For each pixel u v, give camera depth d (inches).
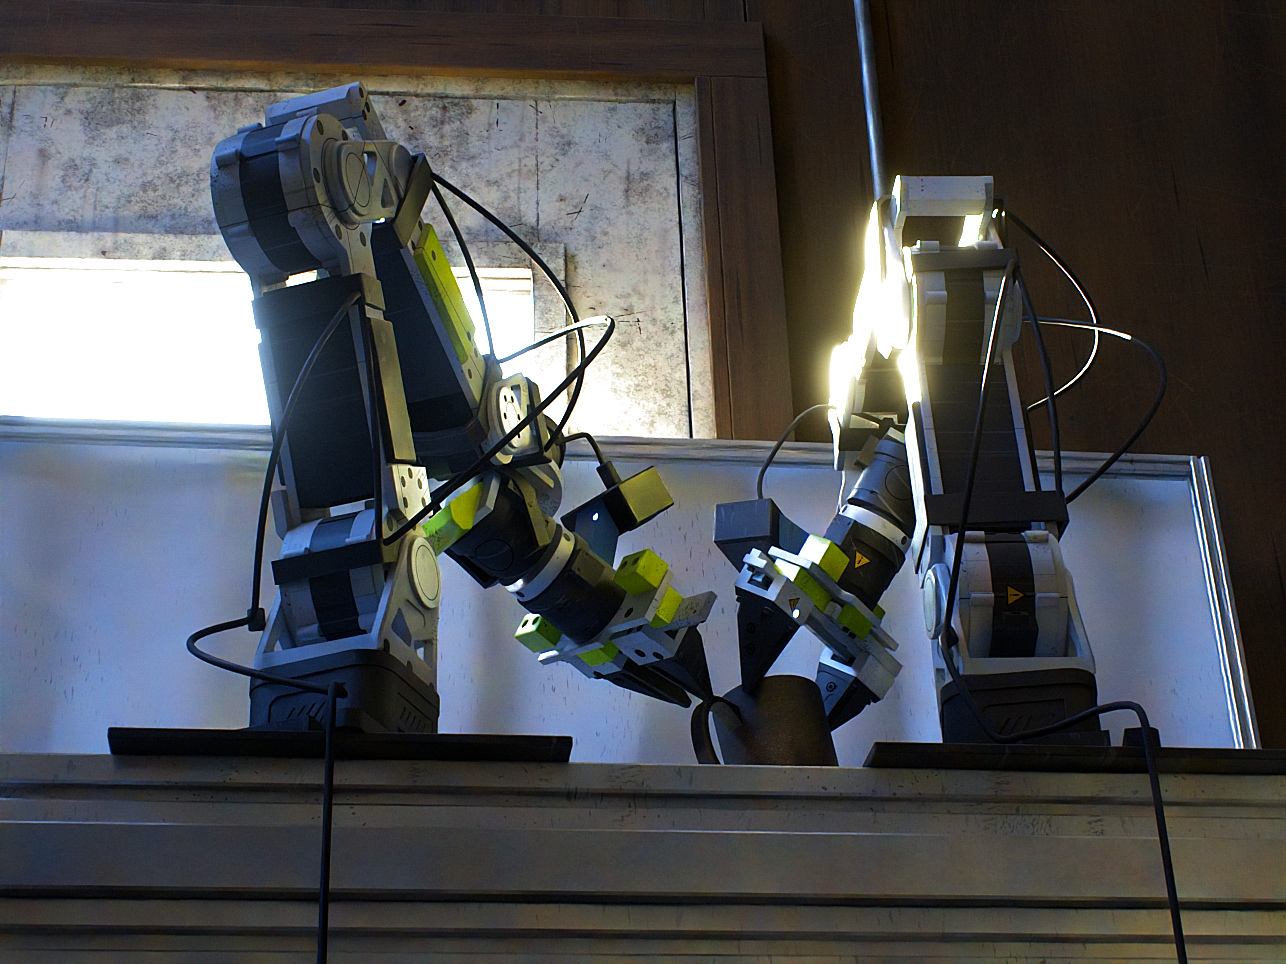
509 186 101.47
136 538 86.06
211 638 84.00
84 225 98.53
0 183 99.28
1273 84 108.01
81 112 101.58
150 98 102.29
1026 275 101.16
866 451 67.05
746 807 45.48
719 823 44.95
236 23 103.80
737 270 99.17
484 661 85.05
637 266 99.86
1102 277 101.45
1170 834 45.97
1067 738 46.35
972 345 57.22
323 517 51.53
